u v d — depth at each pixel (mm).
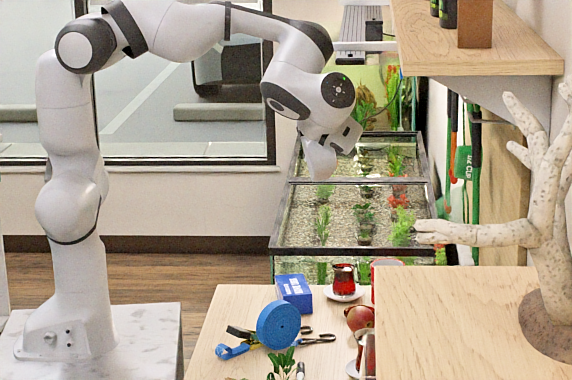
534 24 1506
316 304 2443
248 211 5272
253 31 1983
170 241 5350
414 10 1746
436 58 1297
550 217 533
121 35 1951
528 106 1368
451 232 525
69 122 2028
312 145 2064
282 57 1927
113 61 1998
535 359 564
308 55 1926
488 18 1348
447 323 611
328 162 2062
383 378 547
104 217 5343
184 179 5249
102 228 5362
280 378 2089
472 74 1287
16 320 2345
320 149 2065
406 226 2816
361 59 2435
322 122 1937
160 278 5042
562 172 578
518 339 588
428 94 4069
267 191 5233
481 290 658
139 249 5376
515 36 1451
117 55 1998
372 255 2546
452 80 1366
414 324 611
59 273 2127
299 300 2377
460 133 2688
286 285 2428
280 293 2405
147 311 2376
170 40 1924
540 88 1360
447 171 2324
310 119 1960
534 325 586
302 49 1926
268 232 5296
